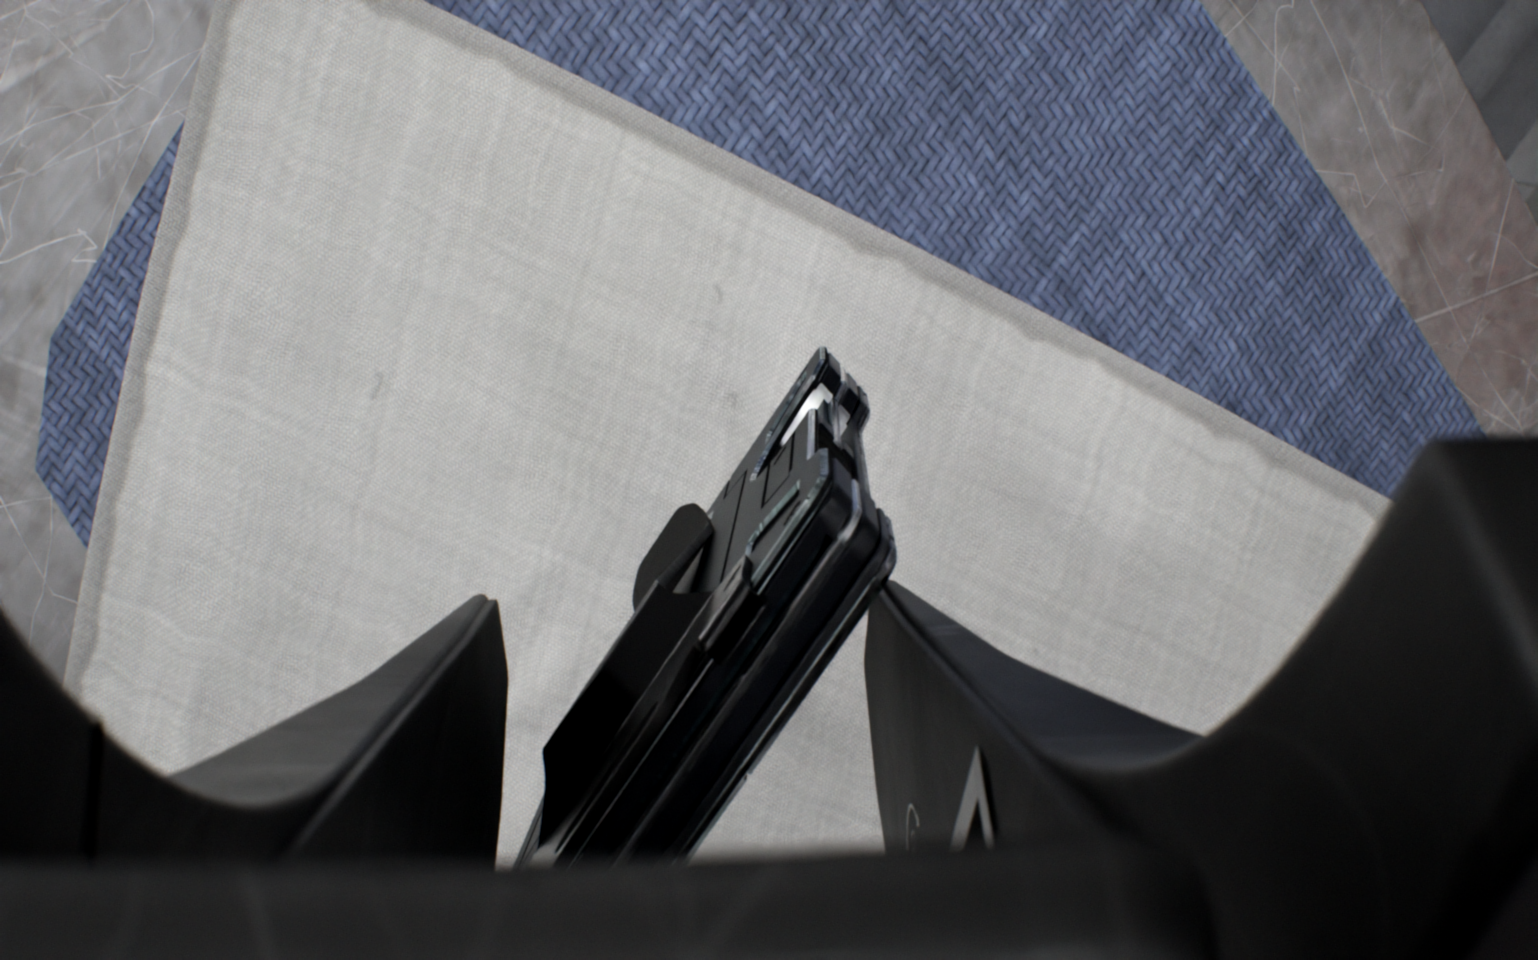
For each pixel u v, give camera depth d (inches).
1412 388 10.79
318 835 3.27
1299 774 2.17
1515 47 47.32
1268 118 10.26
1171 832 2.74
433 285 9.58
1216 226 10.34
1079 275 10.26
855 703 10.50
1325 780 2.08
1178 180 10.24
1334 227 10.48
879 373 10.11
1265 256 10.44
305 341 9.50
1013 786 3.79
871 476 10.23
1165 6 10.02
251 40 9.14
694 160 9.69
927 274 10.04
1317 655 2.10
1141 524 10.59
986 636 10.56
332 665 9.92
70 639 9.74
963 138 9.97
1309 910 2.15
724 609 5.15
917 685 5.04
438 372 9.68
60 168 9.21
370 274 9.51
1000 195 10.08
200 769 3.58
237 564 9.71
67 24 9.06
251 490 9.64
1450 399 10.86
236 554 9.69
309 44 9.20
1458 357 10.89
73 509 9.53
